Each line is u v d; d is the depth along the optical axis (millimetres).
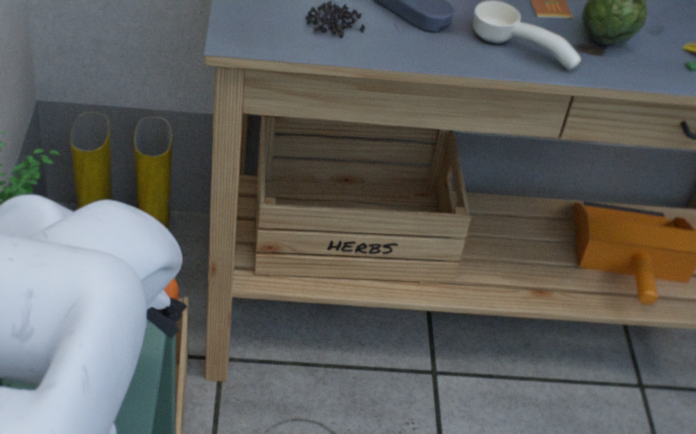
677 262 2166
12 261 601
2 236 623
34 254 606
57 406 525
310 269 2088
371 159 2279
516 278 2165
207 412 2117
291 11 1713
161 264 815
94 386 554
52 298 589
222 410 2124
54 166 2443
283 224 2002
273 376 2199
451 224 2016
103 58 2241
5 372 605
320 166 2288
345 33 1682
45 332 587
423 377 2237
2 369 603
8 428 510
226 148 1754
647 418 2216
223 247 1911
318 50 1639
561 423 2184
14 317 588
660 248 2148
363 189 2302
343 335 2300
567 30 1754
